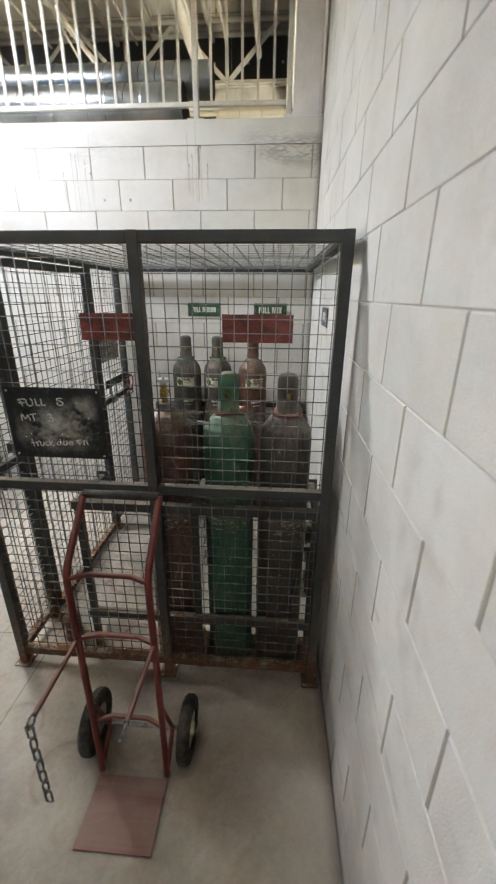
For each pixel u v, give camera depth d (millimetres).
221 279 3049
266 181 2796
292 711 1818
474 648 525
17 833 1399
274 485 1686
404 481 821
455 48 643
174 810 1466
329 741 1630
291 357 3220
